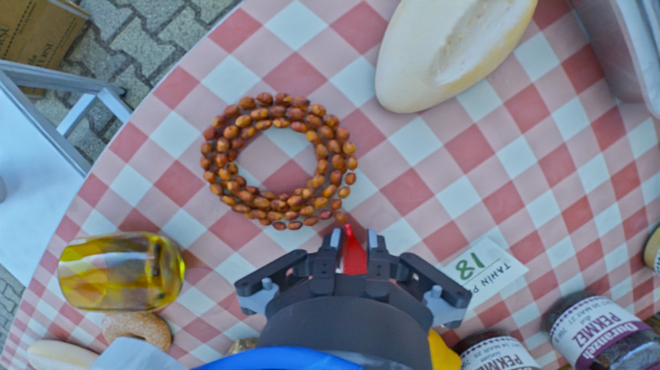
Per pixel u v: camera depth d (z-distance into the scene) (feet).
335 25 0.483
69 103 2.668
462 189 0.653
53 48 2.128
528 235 0.689
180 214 0.777
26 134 1.261
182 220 0.786
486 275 0.657
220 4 2.038
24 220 1.577
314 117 0.564
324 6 0.460
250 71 0.560
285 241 0.791
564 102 0.482
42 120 1.325
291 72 0.554
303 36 0.505
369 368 0.242
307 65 0.542
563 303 0.768
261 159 0.676
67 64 2.407
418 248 0.758
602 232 0.640
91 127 2.829
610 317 0.601
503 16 0.339
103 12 2.081
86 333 1.118
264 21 0.491
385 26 0.470
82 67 2.433
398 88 0.480
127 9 2.070
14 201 1.505
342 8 0.459
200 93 0.597
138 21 2.147
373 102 0.572
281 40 0.514
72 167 1.363
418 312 0.407
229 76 0.570
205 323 0.990
